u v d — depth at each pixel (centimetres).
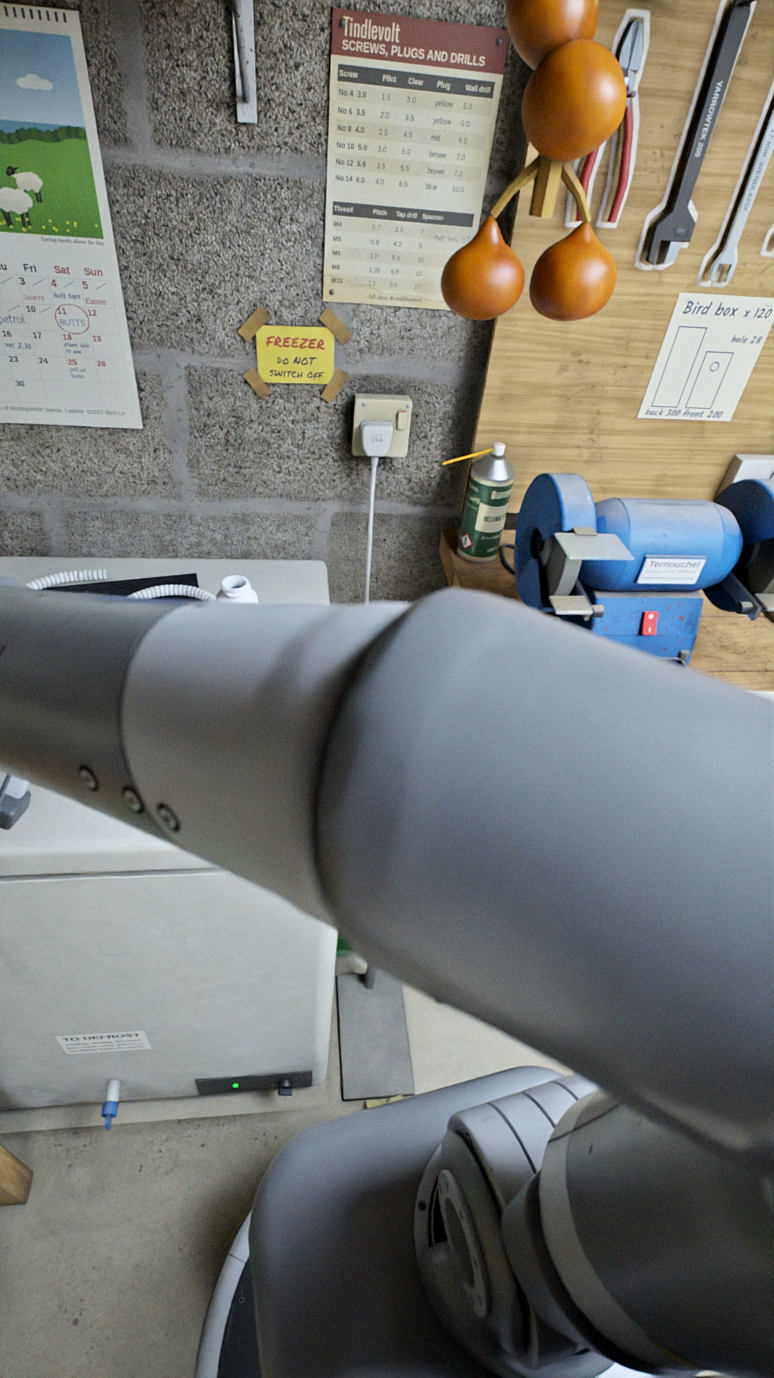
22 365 92.6
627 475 106.3
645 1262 20.2
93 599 22.1
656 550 79.3
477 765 10.9
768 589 82.3
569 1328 29.3
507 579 103.5
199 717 14.9
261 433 102.4
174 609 18.8
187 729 15.1
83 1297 104.6
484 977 11.2
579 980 10.3
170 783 15.6
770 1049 9.1
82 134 76.7
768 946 9.1
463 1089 54.2
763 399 99.7
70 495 106.4
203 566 105.7
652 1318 21.7
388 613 14.3
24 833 67.7
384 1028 136.1
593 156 76.2
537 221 81.7
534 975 10.6
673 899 9.6
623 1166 21.2
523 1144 37.7
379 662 12.2
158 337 92.1
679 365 95.0
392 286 90.0
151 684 16.4
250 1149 120.4
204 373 95.7
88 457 102.6
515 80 77.1
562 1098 40.6
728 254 84.6
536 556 85.0
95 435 100.4
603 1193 22.8
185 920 79.4
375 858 11.4
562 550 77.6
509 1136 38.2
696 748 10.5
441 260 88.5
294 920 81.7
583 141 38.8
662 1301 20.2
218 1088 120.6
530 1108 40.2
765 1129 9.5
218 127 77.7
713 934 9.4
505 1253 34.5
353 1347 42.6
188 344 93.0
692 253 85.6
